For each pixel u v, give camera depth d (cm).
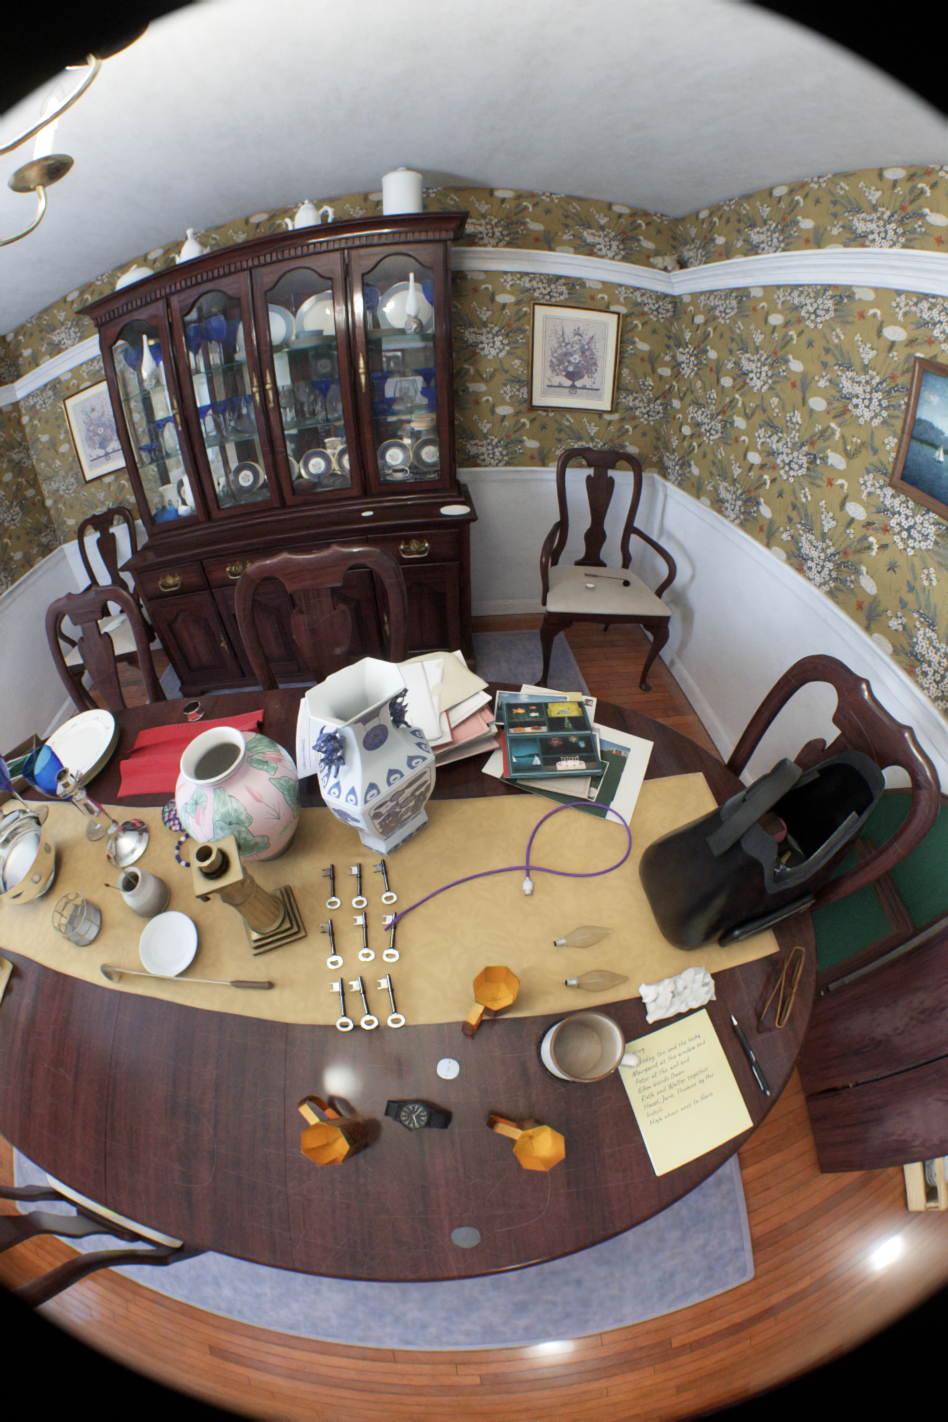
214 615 177.7
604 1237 24.1
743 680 160.5
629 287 139.6
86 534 187.1
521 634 245.4
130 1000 44.5
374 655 203.4
